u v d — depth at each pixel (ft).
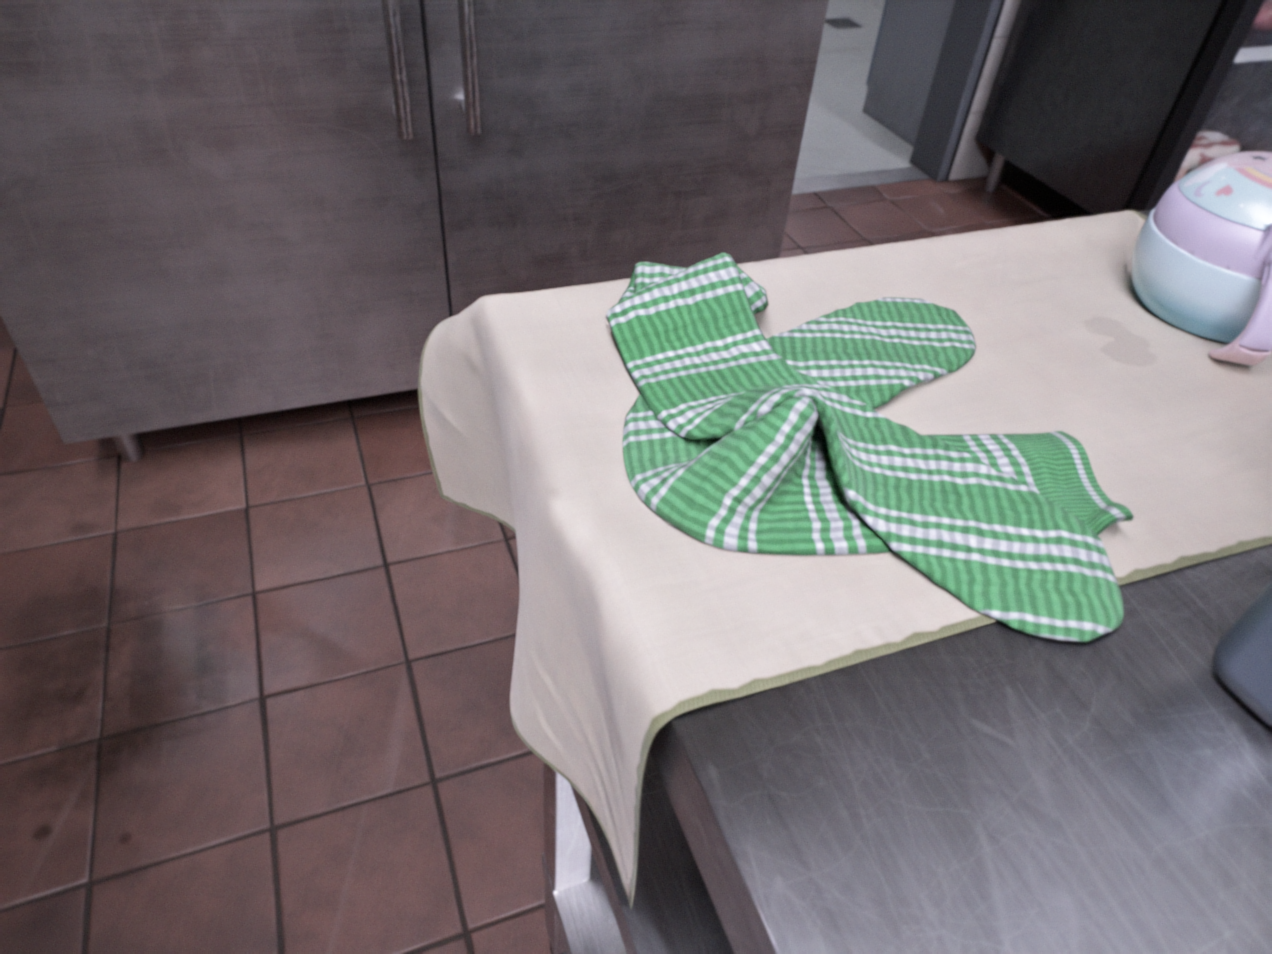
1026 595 1.104
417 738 4.023
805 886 0.842
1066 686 1.033
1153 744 0.983
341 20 3.829
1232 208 1.493
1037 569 1.131
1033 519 1.184
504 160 4.483
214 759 3.889
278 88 3.915
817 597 1.103
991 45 8.122
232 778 3.830
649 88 4.504
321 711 4.094
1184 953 0.822
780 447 1.134
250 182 4.129
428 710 4.133
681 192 4.962
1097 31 7.220
